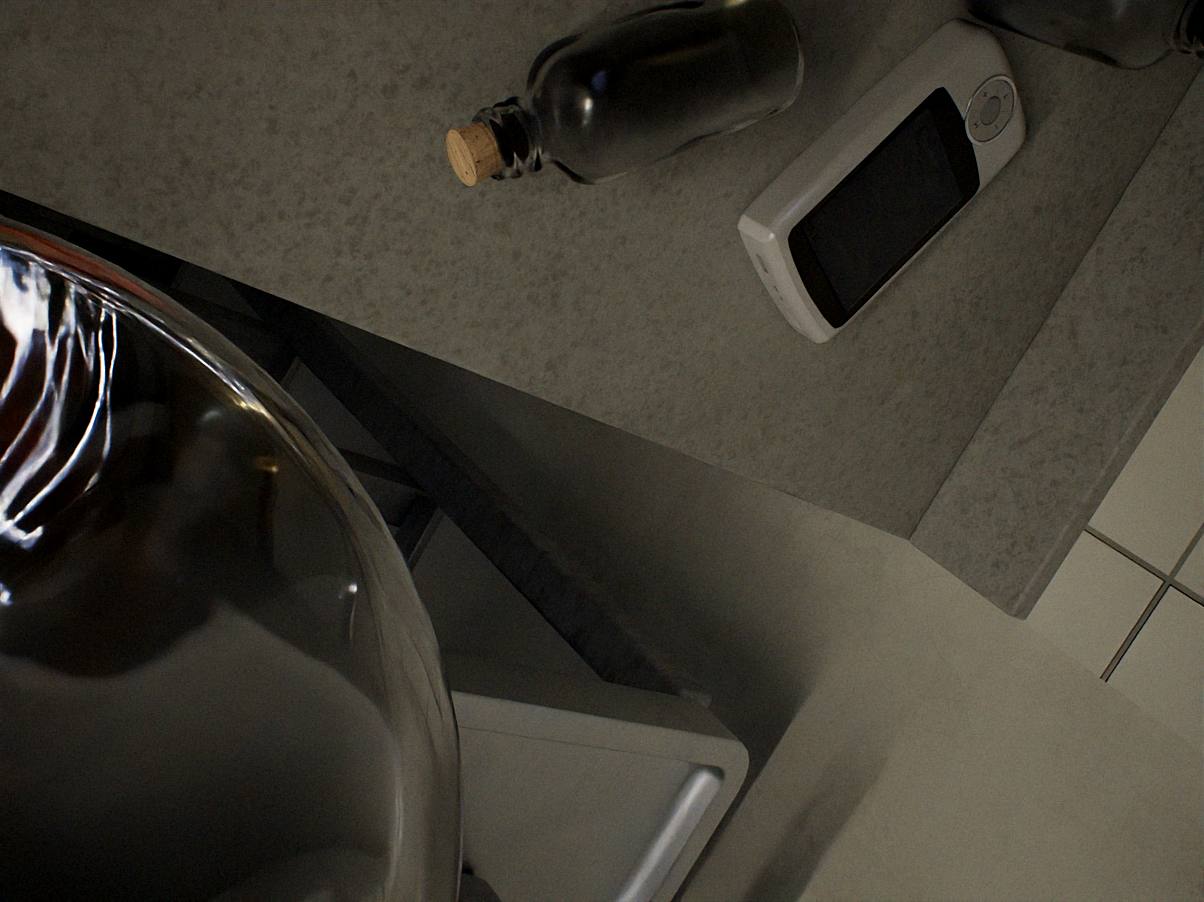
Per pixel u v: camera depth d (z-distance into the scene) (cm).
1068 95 52.6
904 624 60.8
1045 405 57.1
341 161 37.2
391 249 39.3
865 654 61.8
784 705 64.0
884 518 58.4
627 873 54.4
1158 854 51.2
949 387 56.8
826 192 45.0
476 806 47.6
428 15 36.7
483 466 82.7
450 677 43.6
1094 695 54.3
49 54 32.0
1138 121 55.7
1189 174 55.4
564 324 44.1
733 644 66.9
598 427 76.9
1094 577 55.0
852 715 61.4
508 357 43.4
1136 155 56.6
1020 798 55.3
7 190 32.9
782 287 46.3
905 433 56.5
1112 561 54.7
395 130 37.7
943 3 46.8
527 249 41.9
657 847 54.3
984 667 57.8
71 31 32.0
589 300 44.2
